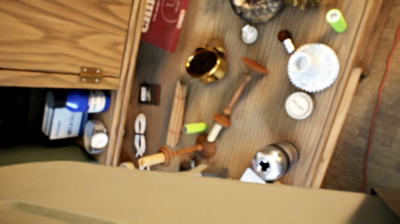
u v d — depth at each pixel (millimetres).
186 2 546
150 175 82
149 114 703
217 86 572
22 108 628
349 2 416
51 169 88
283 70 484
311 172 462
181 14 549
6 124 612
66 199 63
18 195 66
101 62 433
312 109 438
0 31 314
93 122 494
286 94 483
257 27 511
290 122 480
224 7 554
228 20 549
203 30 588
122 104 500
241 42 533
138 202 61
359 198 62
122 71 474
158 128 685
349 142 1024
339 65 428
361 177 1003
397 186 938
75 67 401
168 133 625
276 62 491
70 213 56
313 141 457
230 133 557
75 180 77
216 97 574
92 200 62
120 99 487
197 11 596
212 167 128
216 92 574
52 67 374
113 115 493
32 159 471
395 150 937
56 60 375
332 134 715
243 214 54
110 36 431
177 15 547
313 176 474
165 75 663
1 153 466
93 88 438
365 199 61
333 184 1063
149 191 68
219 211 56
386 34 940
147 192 67
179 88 600
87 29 397
